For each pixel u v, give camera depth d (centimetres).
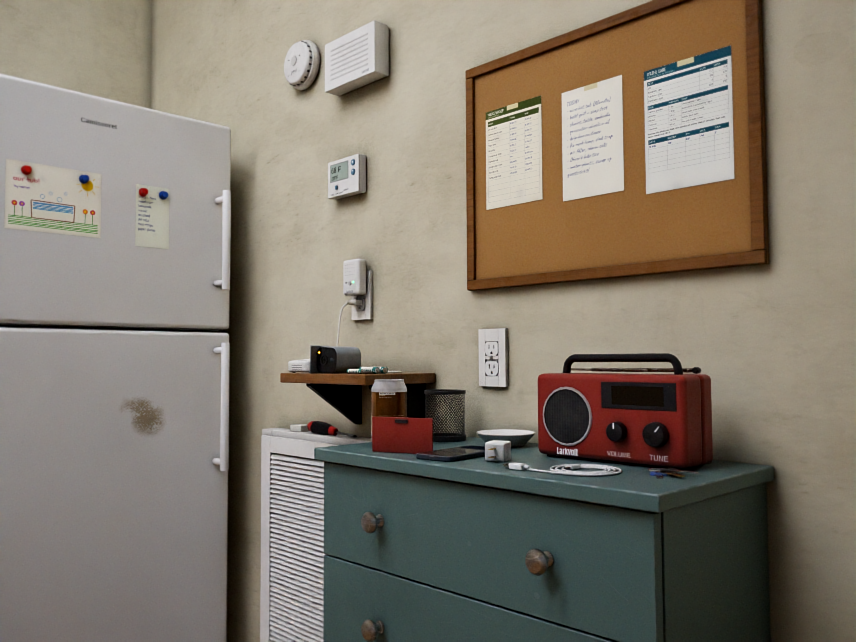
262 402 212.8
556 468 107.7
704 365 120.5
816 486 108.1
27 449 173.6
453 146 162.2
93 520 183.1
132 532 189.6
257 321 216.1
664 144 125.6
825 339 107.8
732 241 117.0
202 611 201.7
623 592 92.8
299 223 202.6
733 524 104.6
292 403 202.3
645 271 126.7
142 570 191.0
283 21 211.3
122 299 190.2
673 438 107.2
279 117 211.2
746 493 107.9
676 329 124.2
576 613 97.6
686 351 122.8
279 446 195.1
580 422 118.3
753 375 114.9
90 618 181.8
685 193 122.8
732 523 104.4
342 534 132.7
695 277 122.1
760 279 114.7
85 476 182.3
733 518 104.7
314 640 182.6
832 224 107.6
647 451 110.0
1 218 171.7
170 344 198.5
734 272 117.5
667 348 125.2
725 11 118.9
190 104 249.8
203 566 202.5
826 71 108.9
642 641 90.8
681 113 123.6
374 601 126.0
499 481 106.0
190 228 203.7
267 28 217.2
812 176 109.8
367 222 182.1
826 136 108.6
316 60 196.6
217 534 205.6
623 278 131.5
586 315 136.7
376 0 182.3
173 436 198.1
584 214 136.6
